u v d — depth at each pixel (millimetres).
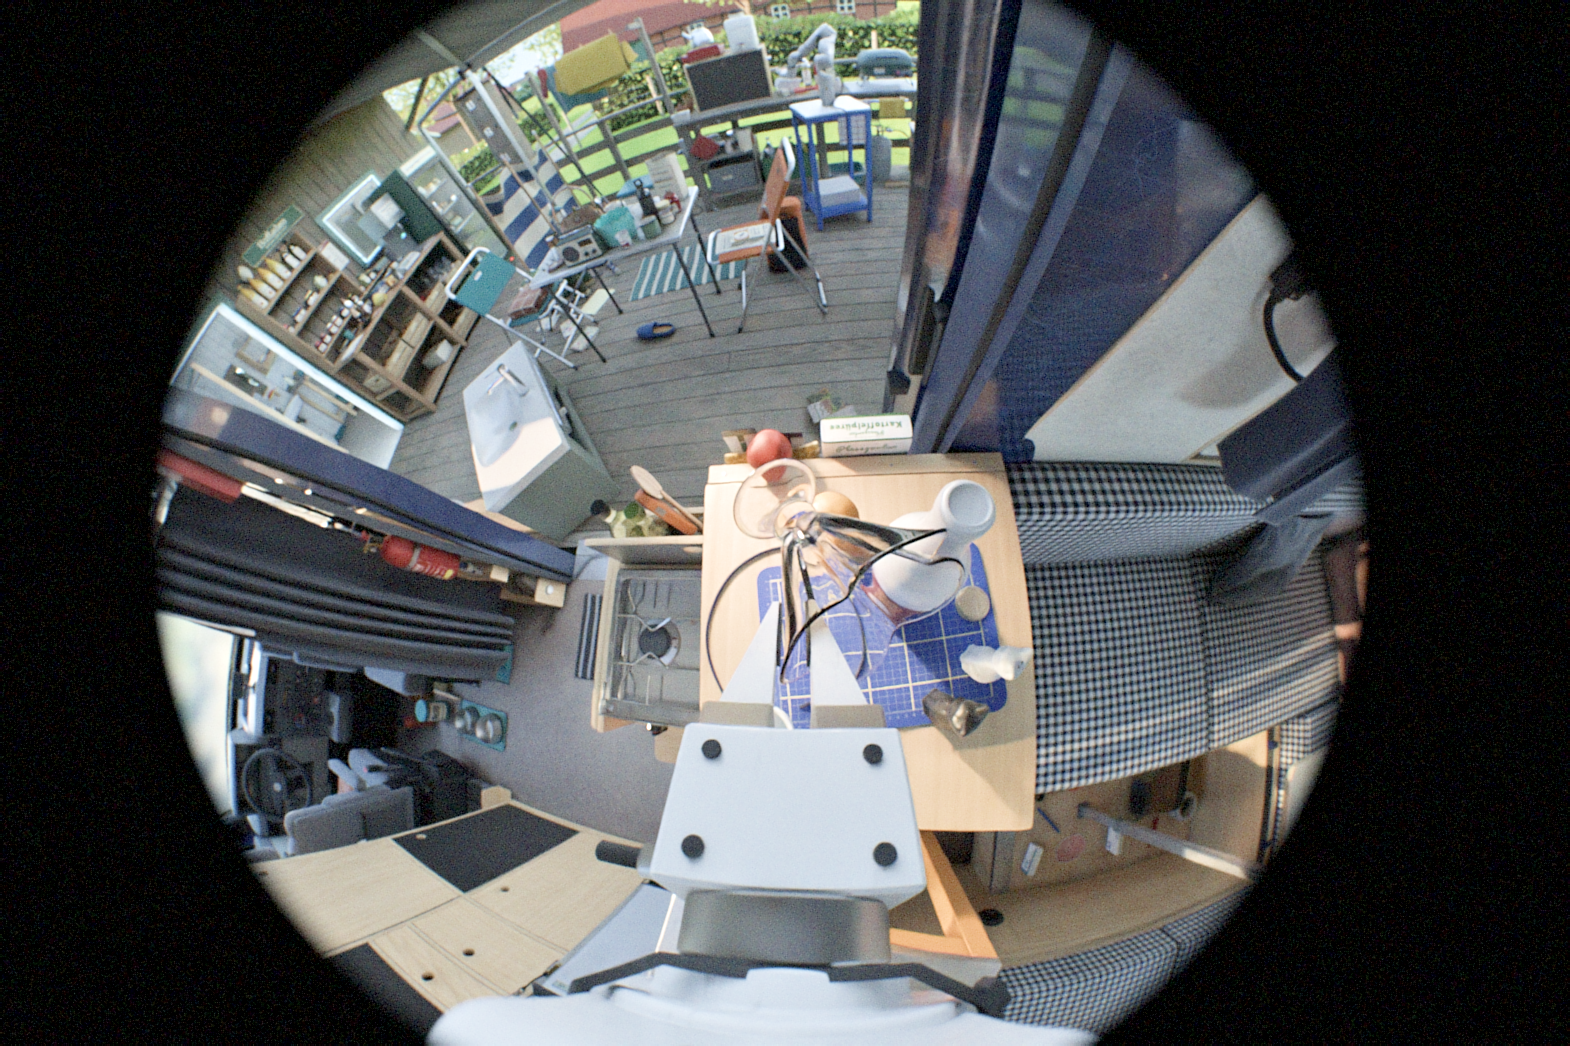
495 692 1617
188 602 321
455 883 698
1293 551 356
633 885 951
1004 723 367
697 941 56
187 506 342
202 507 387
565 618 1663
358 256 1868
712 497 543
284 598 652
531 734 1507
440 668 1212
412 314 2406
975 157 231
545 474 1443
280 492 509
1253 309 141
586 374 2201
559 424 1531
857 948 51
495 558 1255
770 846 73
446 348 2696
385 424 2882
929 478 483
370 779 1054
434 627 1233
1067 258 185
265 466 470
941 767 368
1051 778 545
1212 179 78
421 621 1097
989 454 475
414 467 2425
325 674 1298
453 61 715
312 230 1367
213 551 403
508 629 1716
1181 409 306
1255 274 114
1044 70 98
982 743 366
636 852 87
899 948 283
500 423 1670
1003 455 484
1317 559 435
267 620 544
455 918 556
